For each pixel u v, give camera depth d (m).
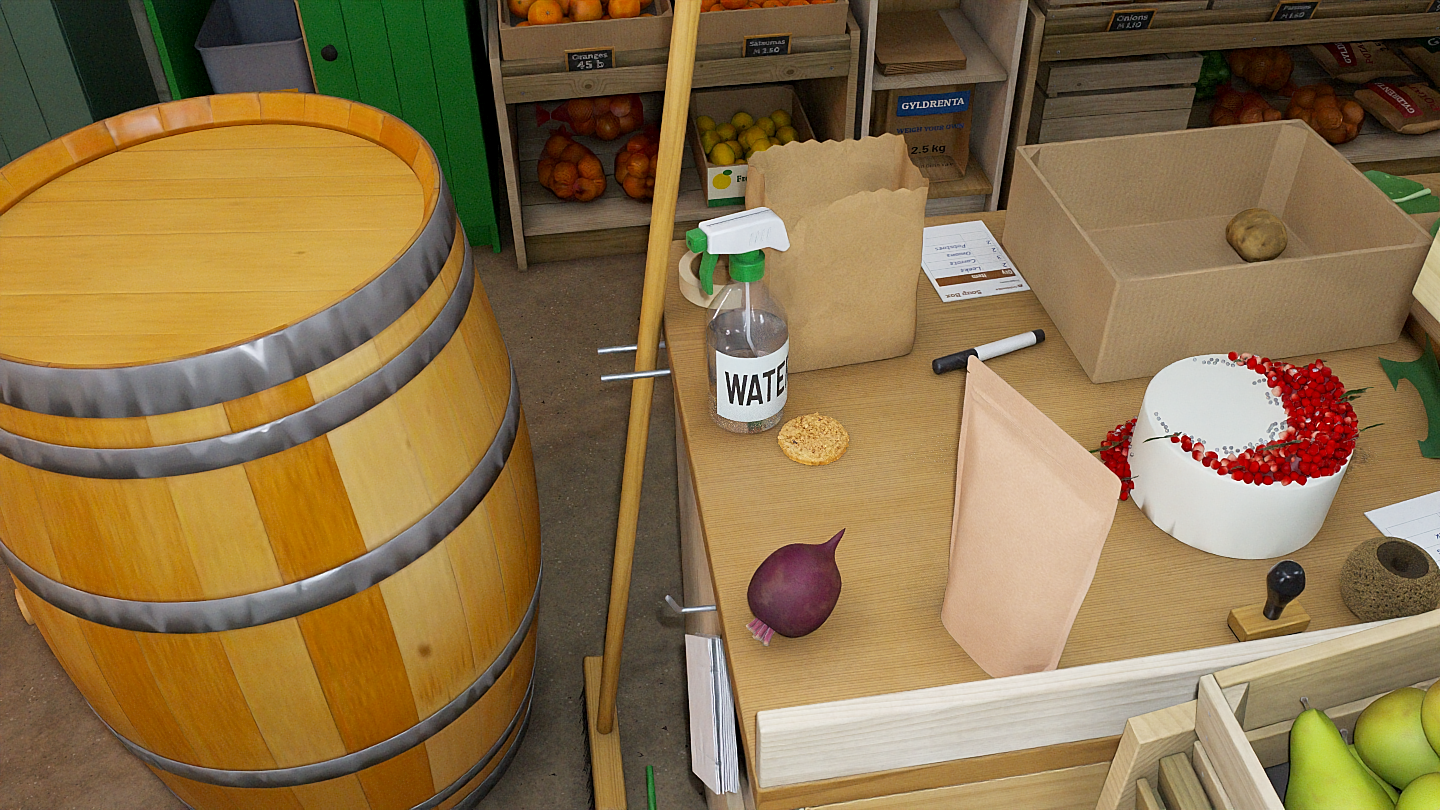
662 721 1.982
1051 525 0.886
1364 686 0.807
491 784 1.878
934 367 1.280
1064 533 0.877
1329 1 2.803
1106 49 2.777
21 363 1.179
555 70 2.621
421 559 1.440
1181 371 1.149
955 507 1.015
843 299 1.240
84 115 2.715
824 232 1.179
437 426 1.404
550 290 2.881
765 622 0.998
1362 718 0.784
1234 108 3.150
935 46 2.849
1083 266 1.256
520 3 2.678
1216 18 2.770
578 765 1.922
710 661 1.191
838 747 0.901
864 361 1.301
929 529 1.121
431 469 1.410
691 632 1.785
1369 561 1.007
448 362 1.408
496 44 2.623
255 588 1.333
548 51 2.605
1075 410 1.242
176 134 1.596
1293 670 0.779
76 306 1.311
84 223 1.438
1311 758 0.752
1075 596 0.907
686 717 1.988
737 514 1.139
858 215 1.172
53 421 1.210
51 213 1.456
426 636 1.502
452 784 1.760
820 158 1.250
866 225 1.182
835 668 1.006
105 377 1.173
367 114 1.562
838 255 1.201
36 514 1.297
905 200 1.175
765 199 1.159
